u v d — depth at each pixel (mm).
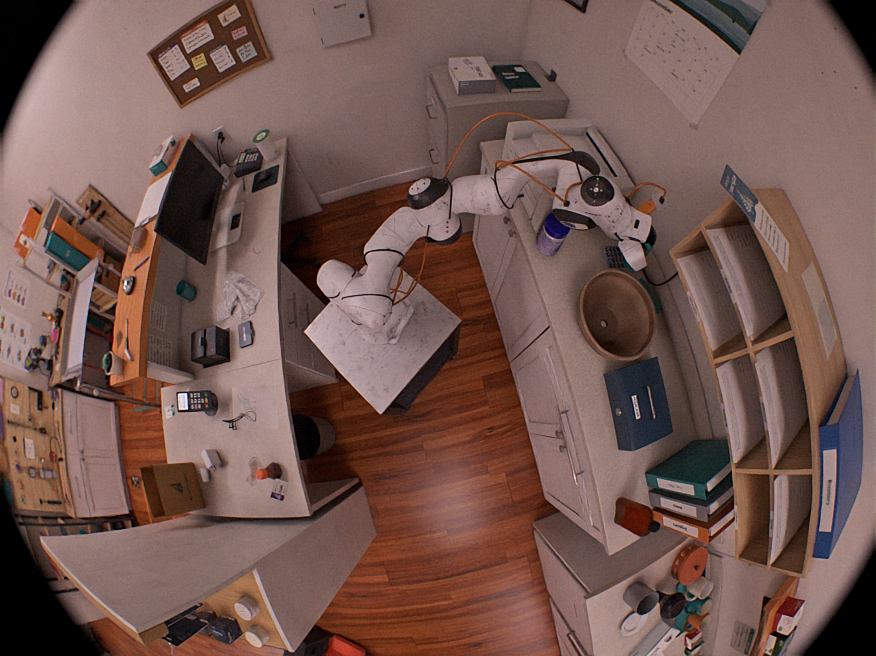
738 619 346
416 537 1482
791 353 363
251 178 1371
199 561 435
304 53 1069
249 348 1079
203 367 1043
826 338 255
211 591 313
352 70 1268
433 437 1676
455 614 1300
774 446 306
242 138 1373
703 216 677
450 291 1953
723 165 539
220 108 1119
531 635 1220
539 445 1435
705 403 777
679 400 861
